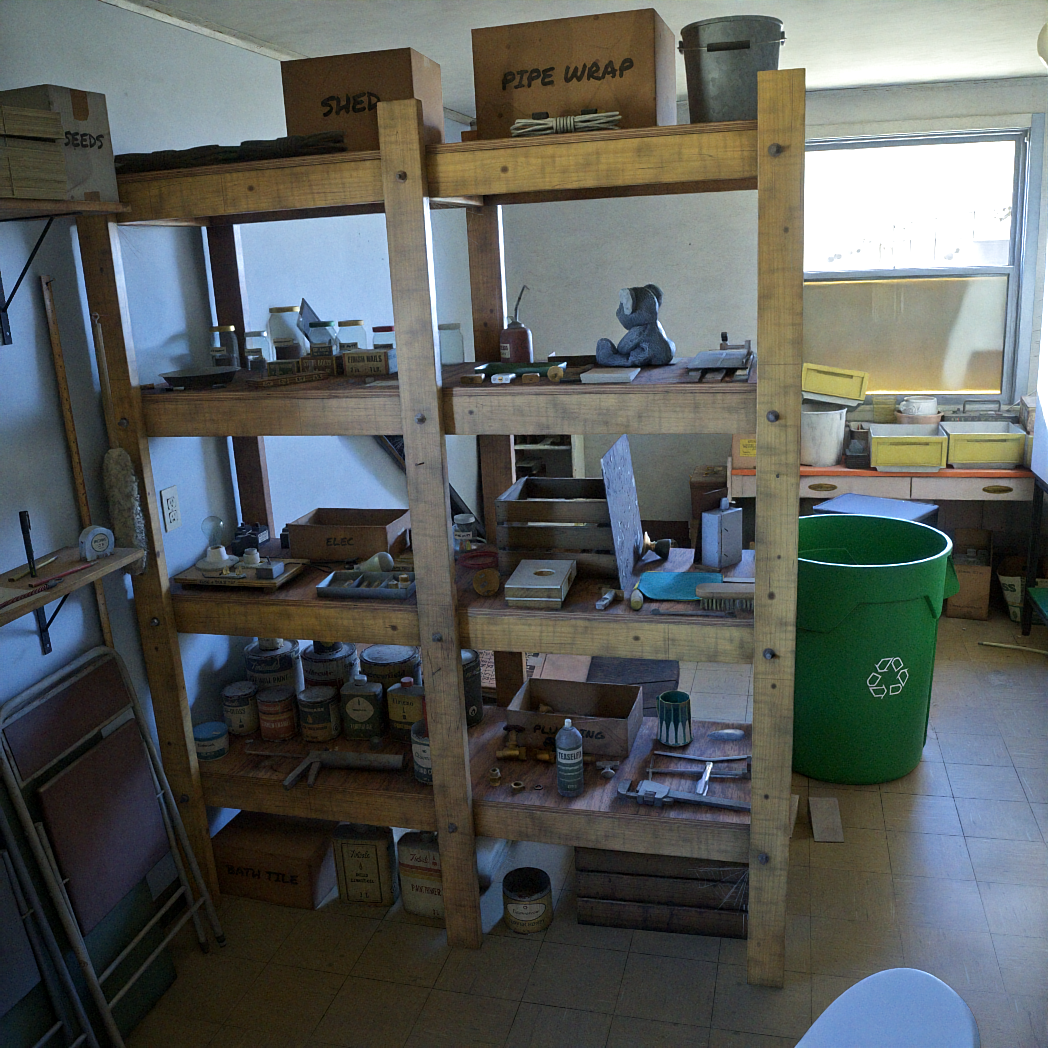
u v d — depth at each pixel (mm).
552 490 2739
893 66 4083
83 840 2198
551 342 5372
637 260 5140
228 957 2588
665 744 2709
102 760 2283
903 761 3261
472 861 2505
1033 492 4396
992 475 4412
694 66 2181
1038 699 3779
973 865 2801
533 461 5380
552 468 5551
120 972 2309
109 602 2484
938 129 4602
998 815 3036
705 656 2234
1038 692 3836
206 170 2219
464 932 2571
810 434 4641
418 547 2299
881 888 2729
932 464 4438
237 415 2368
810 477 4632
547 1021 2318
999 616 4626
